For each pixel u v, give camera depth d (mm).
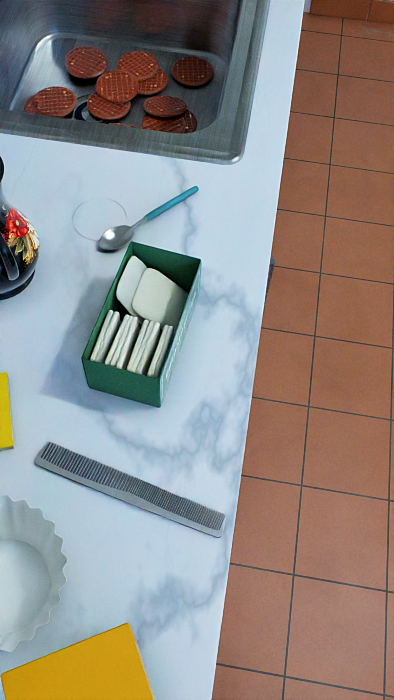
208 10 1058
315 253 1854
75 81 1082
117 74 1068
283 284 1802
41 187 761
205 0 1045
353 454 1579
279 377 1670
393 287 1806
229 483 603
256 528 1491
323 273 1822
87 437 620
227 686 1340
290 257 1845
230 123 813
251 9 917
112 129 803
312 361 1693
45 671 419
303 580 1440
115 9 1082
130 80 1062
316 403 1639
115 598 554
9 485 597
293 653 1372
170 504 593
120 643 428
